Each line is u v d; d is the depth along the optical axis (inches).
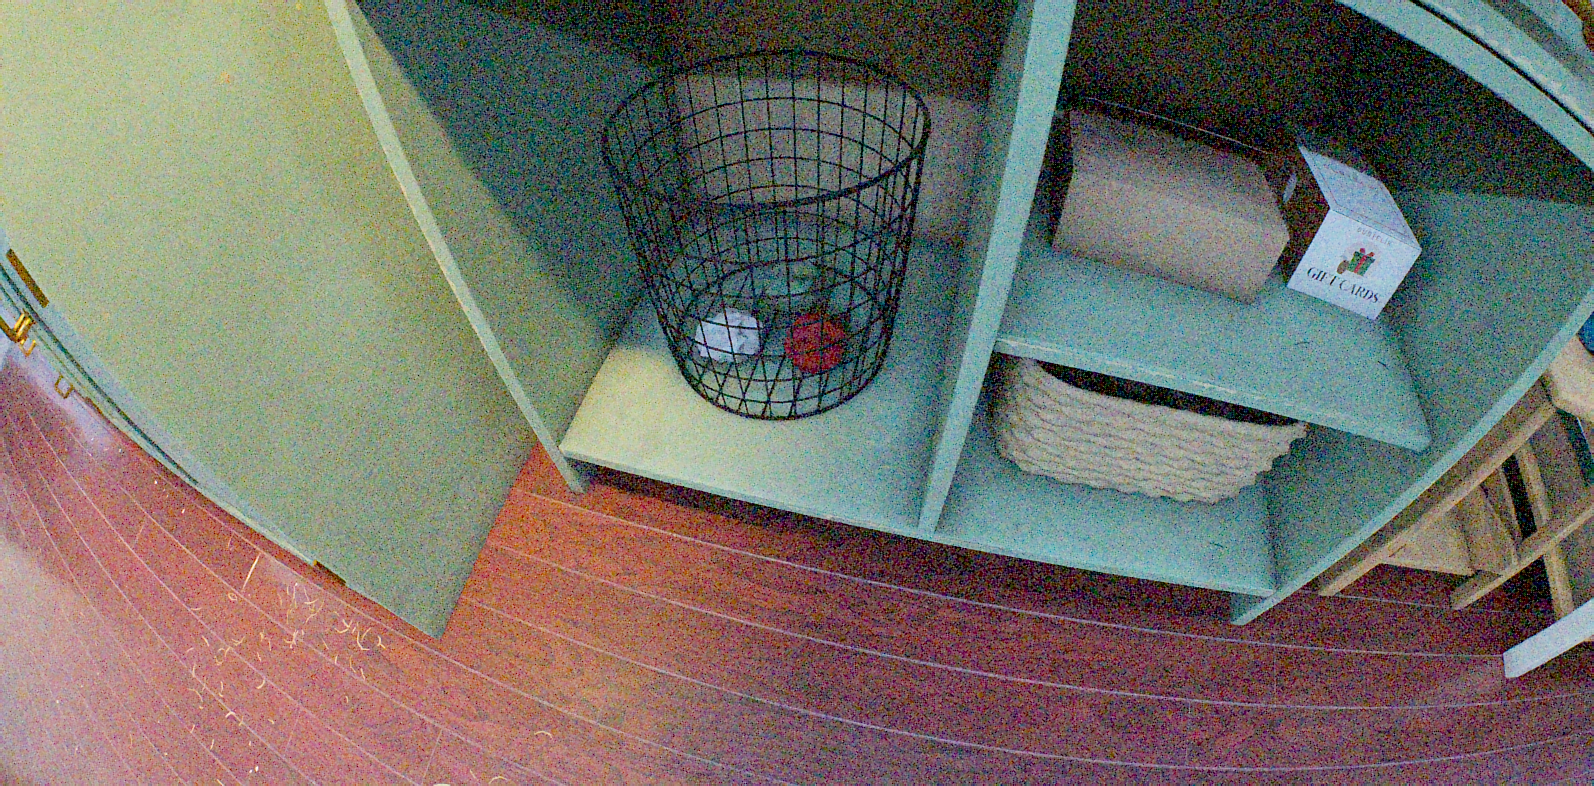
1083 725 23.28
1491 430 14.72
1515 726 17.80
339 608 26.30
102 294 8.61
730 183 34.88
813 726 23.95
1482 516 21.82
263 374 14.89
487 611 26.74
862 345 30.03
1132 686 24.07
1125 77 23.81
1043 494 25.25
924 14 24.37
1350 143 19.17
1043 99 10.15
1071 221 17.12
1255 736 21.83
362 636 25.52
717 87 29.92
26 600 22.44
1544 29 4.14
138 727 19.85
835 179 33.00
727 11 26.30
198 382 12.38
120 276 9.10
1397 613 24.04
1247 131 23.43
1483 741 18.14
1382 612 24.26
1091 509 24.73
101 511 28.56
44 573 24.36
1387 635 23.44
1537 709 17.76
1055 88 9.91
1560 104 5.27
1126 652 25.02
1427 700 20.72
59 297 7.23
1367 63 17.02
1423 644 22.64
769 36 27.00
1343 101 19.36
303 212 15.19
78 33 5.42
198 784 19.00
